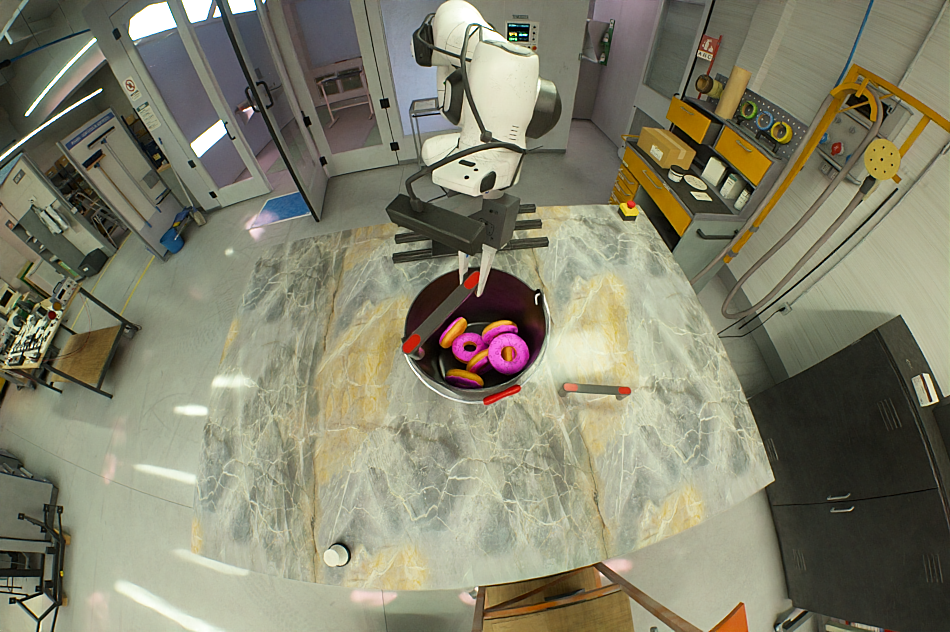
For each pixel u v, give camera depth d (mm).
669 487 612
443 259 1049
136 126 3636
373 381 787
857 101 638
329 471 635
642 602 563
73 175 2347
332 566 495
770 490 1132
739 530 1107
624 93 3009
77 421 1132
